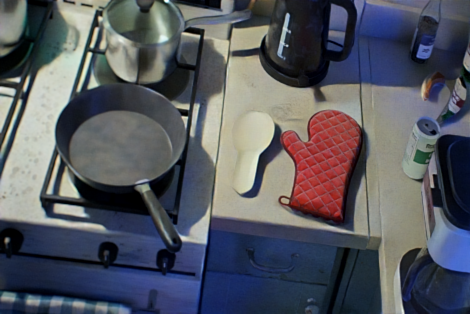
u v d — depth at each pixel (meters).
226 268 1.729
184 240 1.563
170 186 1.642
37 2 1.867
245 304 1.822
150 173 1.597
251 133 1.749
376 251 1.747
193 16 1.941
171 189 1.638
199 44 1.900
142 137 1.656
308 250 1.704
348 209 1.678
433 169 1.372
